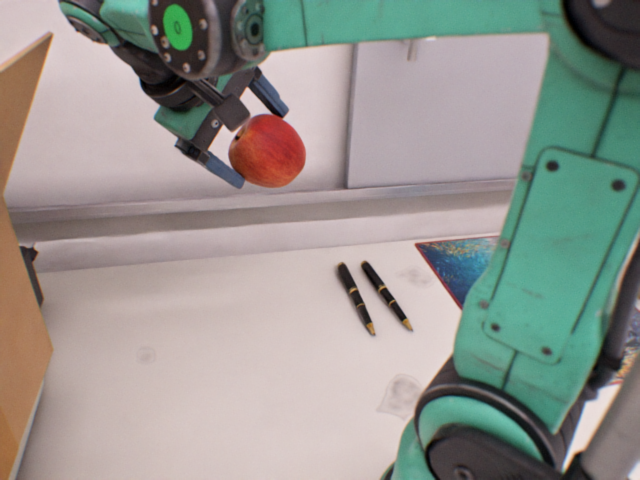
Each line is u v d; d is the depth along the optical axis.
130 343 0.575
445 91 0.712
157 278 0.682
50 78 0.615
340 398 0.521
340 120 0.729
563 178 0.174
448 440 0.224
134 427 0.480
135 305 0.632
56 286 0.658
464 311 0.219
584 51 0.149
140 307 0.629
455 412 0.230
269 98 0.445
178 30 0.248
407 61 0.676
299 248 0.831
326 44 0.238
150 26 0.259
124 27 0.290
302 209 0.793
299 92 0.694
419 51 0.673
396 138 0.733
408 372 0.556
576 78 0.159
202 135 0.394
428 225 0.867
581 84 0.159
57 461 0.447
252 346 0.579
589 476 0.171
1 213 0.371
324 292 0.672
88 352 0.560
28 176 0.671
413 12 0.207
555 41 0.153
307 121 0.719
